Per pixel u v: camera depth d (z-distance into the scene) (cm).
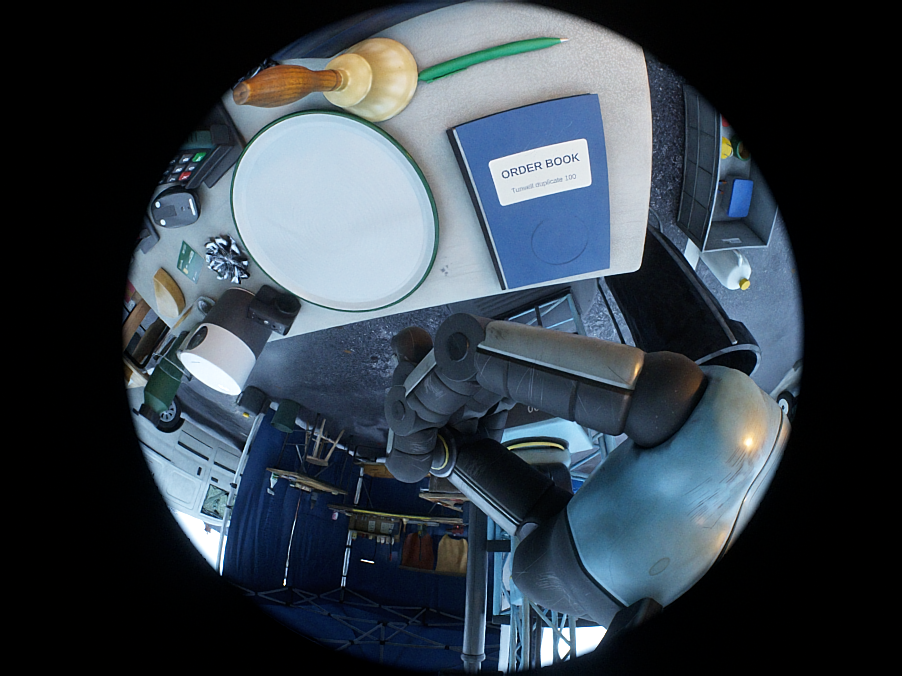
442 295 37.9
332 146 22.1
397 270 33.9
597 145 20.7
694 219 80.4
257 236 29.7
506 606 98.7
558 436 50.4
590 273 33.5
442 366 9.4
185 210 23.1
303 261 33.0
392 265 33.3
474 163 23.2
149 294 38.5
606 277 93.9
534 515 9.6
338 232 29.8
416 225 29.0
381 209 27.6
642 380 5.5
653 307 67.6
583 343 6.6
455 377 9.0
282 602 175.8
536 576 6.9
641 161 22.0
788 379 189.6
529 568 7.2
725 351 45.8
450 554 272.2
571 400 6.5
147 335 114.9
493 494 10.6
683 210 86.1
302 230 29.4
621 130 20.1
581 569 5.0
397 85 17.0
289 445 269.0
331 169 24.0
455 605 235.2
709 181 64.0
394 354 16.3
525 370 7.3
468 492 11.5
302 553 237.1
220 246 30.4
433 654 165.6
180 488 263.3
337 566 277.7
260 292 35.8
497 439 15.7
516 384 7.5
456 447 12.3
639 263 31.7
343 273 34.5
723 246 77.8
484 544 58.3
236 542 166.4
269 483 229.7
